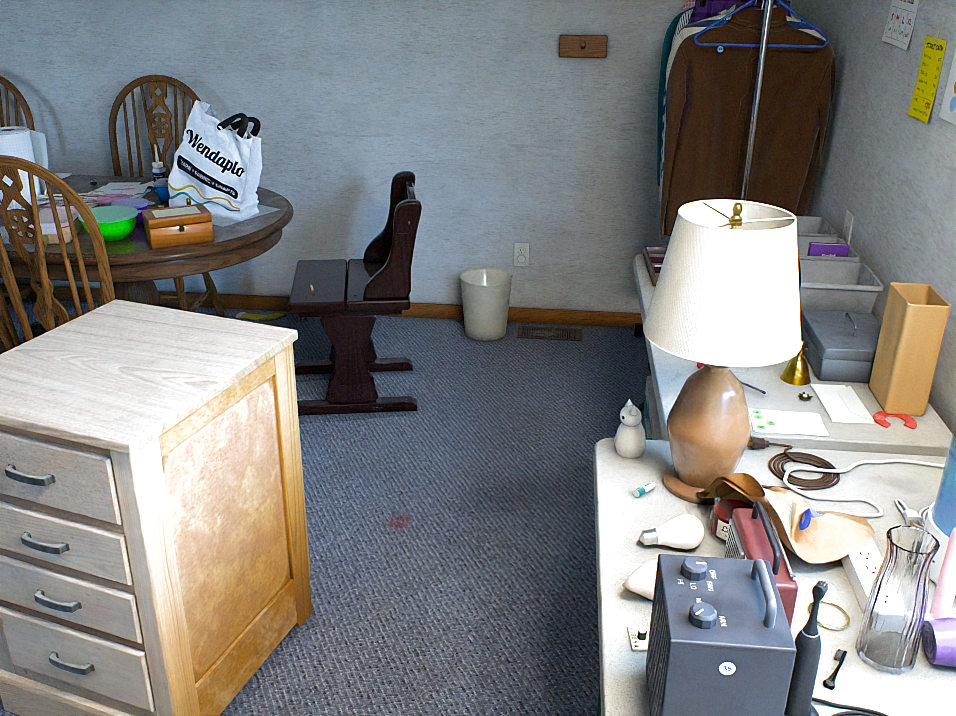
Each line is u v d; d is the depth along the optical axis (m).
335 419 3.534
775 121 3.054
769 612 1.085
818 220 2.923
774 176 3.106
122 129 4.255
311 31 3.991
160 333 2.150
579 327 4.396
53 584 1.942
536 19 3.880
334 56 4.025
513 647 2.410
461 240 4.313
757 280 1.474
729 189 3.193
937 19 2.211
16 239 2.704
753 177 3.153
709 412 1.631
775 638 1.076
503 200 4.214
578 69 3.946
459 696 2.253
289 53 4.039
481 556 2.763
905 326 1.942
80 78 4.176
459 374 3.910
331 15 3.955
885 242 2.488
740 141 3.128
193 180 3.298
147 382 1.915
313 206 4.316
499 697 2.251
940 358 2.094
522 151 4.114
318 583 2.639
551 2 3.847
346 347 3.466
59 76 4.182
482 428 3.482
